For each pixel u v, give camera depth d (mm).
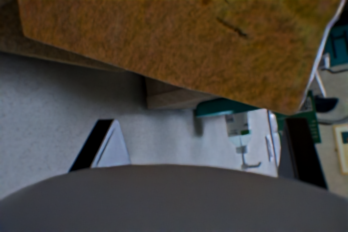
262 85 97
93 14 124
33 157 312
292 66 91
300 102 93
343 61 3033
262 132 1332
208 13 100
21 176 297
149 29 112
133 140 472
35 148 316
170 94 481
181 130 626
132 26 116
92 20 125
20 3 143
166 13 107
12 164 291
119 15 117
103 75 432
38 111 326
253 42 95
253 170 1090
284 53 91
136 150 474
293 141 54
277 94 95
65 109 360
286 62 92
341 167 3275
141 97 511
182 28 106
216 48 102
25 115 312
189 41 106
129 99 480
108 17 120
